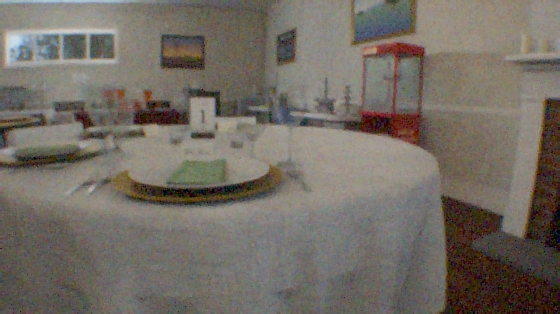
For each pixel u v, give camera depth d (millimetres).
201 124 1268
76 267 432
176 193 512
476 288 1432
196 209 440
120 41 6293
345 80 4574
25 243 432
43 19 5523
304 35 5645
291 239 466
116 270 418
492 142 2534
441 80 3010
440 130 3074
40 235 426
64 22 5724
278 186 591
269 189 571
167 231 416
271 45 7143
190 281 438
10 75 5438
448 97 2949
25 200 439
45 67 5731
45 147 830
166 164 660
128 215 416
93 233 406
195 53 7001
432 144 3183
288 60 6317
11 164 699
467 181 2792
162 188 538
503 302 1288
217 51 7210
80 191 514
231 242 426
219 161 687
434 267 720
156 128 1347
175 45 6785
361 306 552
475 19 2559
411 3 3233
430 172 715
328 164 801
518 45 2213
